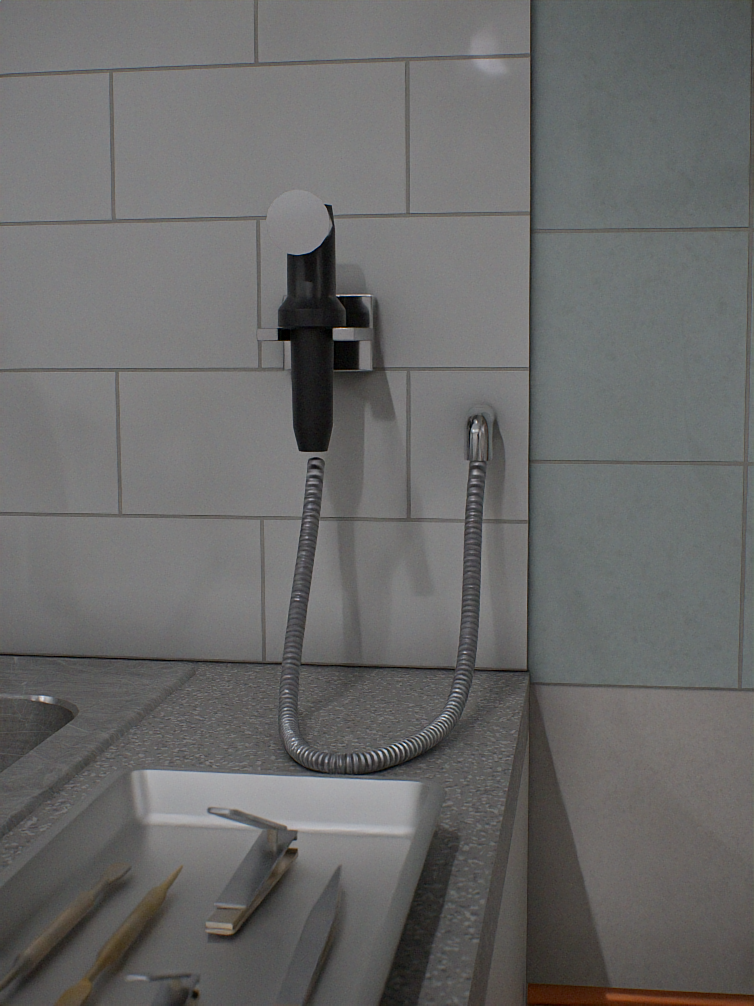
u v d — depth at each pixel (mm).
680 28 880
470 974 488
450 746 765
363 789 627
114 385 955
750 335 895
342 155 914
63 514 971
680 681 927
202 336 942
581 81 893
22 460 971
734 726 926
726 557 913
